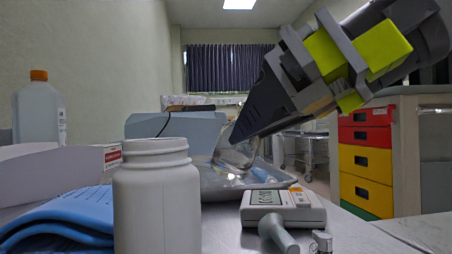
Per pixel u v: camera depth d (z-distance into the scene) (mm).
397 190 1424
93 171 417
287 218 237
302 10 5859
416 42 167
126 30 1932
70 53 1020
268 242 215
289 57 132
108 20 1511
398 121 1401
